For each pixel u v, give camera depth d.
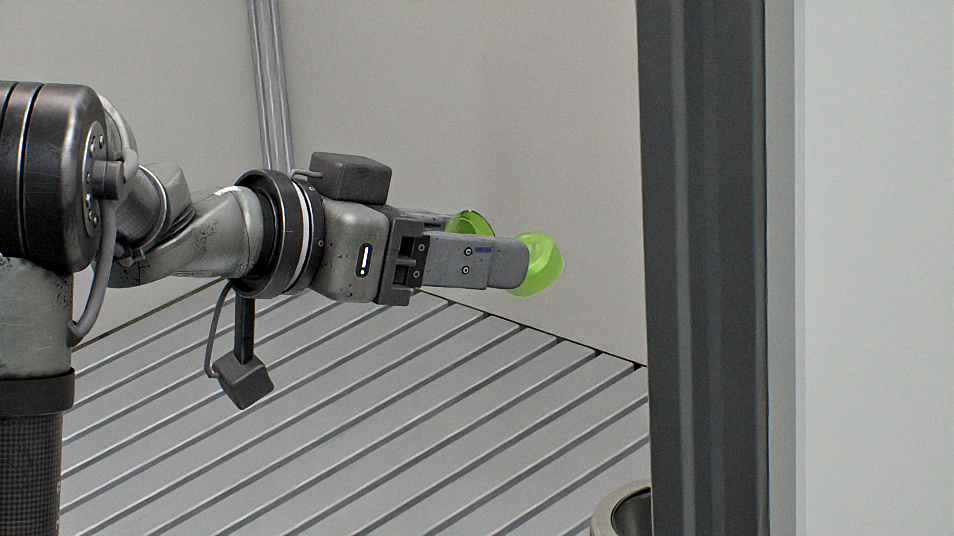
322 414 1.937
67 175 0.912
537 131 1.968
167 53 2.071
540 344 2.028
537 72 1.944
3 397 0.930
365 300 1.293
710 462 0.329
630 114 1.892
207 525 1.790
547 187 1.984
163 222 1.201
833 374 0.312
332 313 2.105
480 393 1.954
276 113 2.160
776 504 0.317
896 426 0.328
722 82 0.298
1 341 0.928
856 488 0.324
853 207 0.306
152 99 2.071
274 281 1.279
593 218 1.960
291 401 1.961
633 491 1.671
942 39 0.312
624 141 1.907
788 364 0.307
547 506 1.800
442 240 1.321
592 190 1.950
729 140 0.300
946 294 0.330
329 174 1.306
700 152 0.310
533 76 1.949
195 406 1.969
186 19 2.078
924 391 0.332
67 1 1.974
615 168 1.924
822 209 0.300
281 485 1.838
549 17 1.914
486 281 1.345
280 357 2.034
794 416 0.309
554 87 1.937
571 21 1.899
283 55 2.150
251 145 2.175
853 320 0.313
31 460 0.942
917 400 0.331
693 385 0.322
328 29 2.097
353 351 2.038
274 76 2.147
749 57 0.293
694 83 0.305
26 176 0.911
